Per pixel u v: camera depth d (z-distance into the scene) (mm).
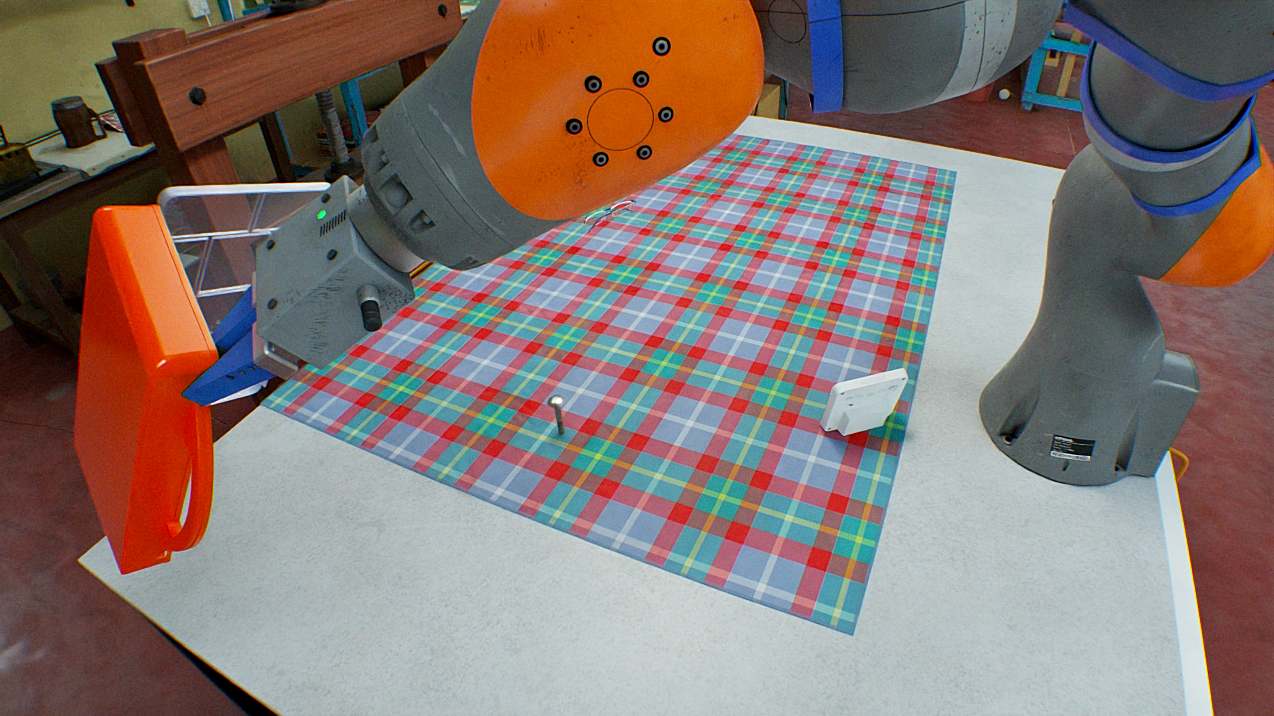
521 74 278
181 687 1409
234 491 863
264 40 1118
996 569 738
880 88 339
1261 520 1671
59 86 2444
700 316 1148
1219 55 337
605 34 268
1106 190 663
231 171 1179
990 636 673
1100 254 707
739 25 285
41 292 2048
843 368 1031
